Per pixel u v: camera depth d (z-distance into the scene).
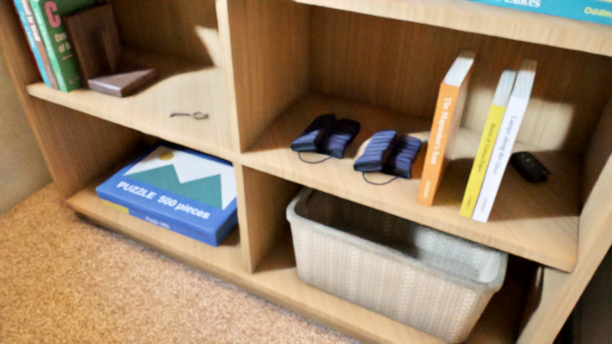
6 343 0.916
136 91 0.954
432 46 0.803
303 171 0.744
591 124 0.753
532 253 0.618
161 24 1.063
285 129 0.845
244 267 0.965
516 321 0.886
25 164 1.232
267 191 0.920
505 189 0.715
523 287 0.951
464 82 0.601
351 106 0.916
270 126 0.850
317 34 0.893
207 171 1.158
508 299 0.927
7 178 1.197
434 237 0.997
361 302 0.896
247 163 0.780
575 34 0.455
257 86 0.764
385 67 0.865
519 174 0.746
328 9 0.854
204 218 1.021
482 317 0.892
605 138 0.661
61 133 1.080
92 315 0.971
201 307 0.990
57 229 1.171
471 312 0.767
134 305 0.992
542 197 0.701
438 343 0.846
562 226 0.651
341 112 0.897
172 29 1.056
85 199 1.151
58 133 1.073
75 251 1.113
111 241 1.140
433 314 0.814
